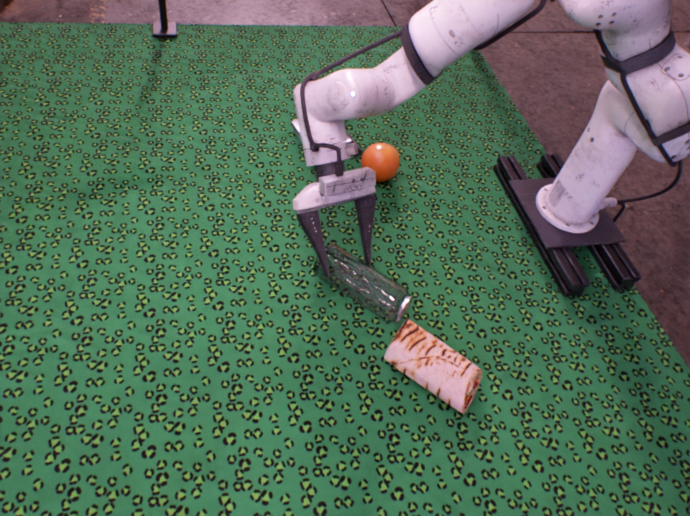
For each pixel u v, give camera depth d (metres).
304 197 0.895
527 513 0.775
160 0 1.368
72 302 0.896
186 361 0.855
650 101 0.784
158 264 0.966
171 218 1.037
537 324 0.989
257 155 1.181
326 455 0.791
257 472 0.763
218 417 0.806
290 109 1.299
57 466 0.735
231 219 1.055
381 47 1.532
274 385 0.849
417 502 0.765
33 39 1.346
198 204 1.068
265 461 0.774
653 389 0.933
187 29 1.464
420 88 0.877
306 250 1.029
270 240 1.034
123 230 1.004
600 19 0.685
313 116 0.881
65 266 0.938
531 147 1.324
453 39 0.733
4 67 1.262
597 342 0.980
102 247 0.974
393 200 1.146
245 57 1.414
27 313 0.873
